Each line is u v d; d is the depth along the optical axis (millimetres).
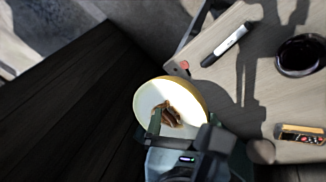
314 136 415
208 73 420
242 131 537
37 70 844
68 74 936
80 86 951
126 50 1302
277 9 279
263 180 617
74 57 1000
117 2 1190
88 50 1082
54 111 817
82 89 951
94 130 903
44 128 764
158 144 201
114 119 1003
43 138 748
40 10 1495
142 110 322
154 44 1338
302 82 354
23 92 769
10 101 726
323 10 260
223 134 118
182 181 150
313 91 360
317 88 352
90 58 1069
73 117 862
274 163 605
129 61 1276
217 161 111
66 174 748
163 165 175
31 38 1835
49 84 853
